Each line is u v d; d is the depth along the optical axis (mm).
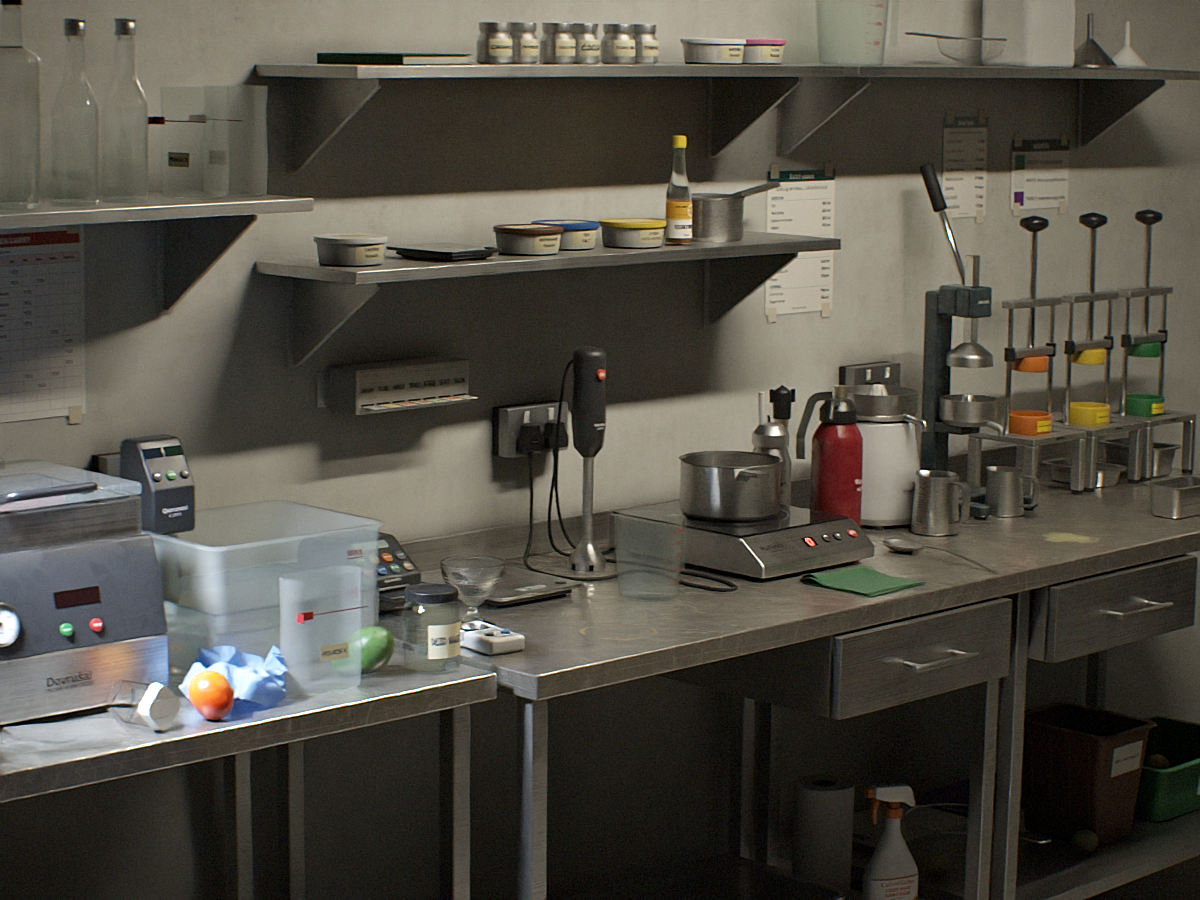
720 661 4658
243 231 4134
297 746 4506
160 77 4244
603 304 4993
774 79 5007
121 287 4242
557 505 4853
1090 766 5348
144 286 4273
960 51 5368
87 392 4220
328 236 4347
